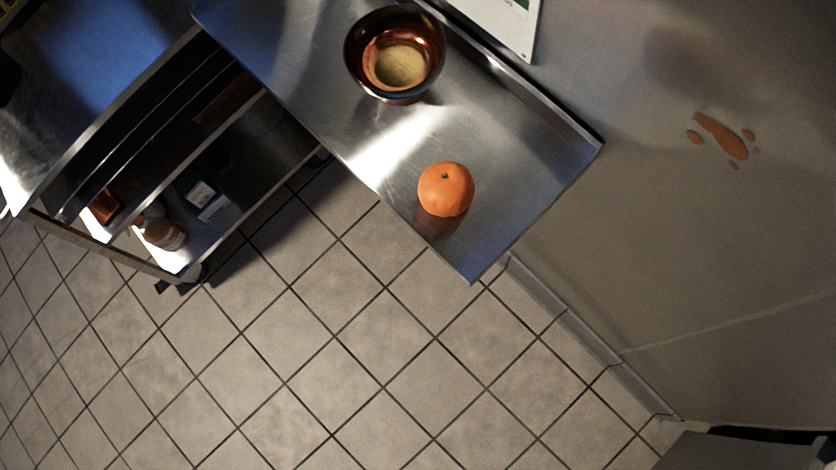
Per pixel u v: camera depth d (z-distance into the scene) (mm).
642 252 847
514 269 1618
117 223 1237
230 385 1682
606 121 650
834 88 318
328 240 1765
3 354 1783
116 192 1258
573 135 714
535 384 1602
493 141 748
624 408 1557
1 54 892
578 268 1173
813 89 341
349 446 1607
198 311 1749
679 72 474
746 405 922
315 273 1744
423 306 1688
